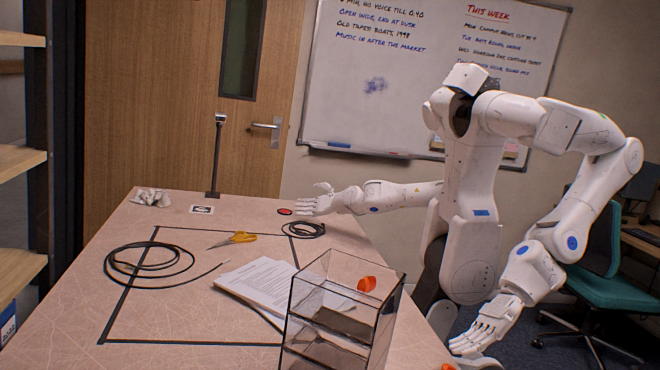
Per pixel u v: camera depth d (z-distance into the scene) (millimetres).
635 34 2578
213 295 1036
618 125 2738
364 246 1483
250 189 2277
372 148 2476
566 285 2367
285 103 2181
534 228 965
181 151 2158
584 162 1022
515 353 2363
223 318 952
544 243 909
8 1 4232
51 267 1060
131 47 1984
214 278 1114
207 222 1470
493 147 1072
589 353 2481
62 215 2195
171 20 1982
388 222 2647
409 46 2346
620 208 2041
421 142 2519
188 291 1035
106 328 858
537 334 2427
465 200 1117
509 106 922
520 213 2797
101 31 1944
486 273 1146
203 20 2005
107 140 2082
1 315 868
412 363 903
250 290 1043
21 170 866
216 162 1701
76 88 2039
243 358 836
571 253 881
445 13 2329
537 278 866
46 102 946
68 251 2238
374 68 2347
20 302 2118
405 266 2758
